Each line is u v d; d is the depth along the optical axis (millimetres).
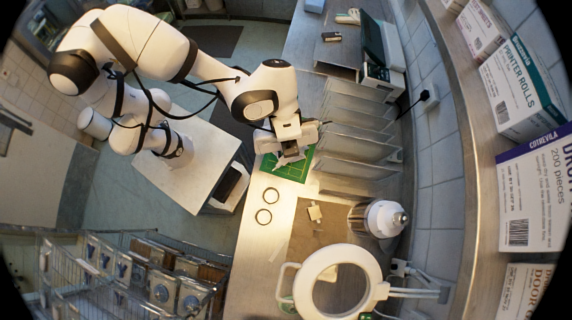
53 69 182
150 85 1932
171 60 296
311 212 689
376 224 508
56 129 1178
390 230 496
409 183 702
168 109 577
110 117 418
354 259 350
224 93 481
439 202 527
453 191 472
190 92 1901
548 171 99
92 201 1515
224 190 1368
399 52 775
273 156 776
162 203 1562
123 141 494
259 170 758
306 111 842
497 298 130
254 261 659
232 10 2068
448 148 528
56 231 526
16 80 626
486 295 134
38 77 848
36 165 884
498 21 197
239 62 2026
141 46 250
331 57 867
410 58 820
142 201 1555
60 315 314
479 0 217
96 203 1513
